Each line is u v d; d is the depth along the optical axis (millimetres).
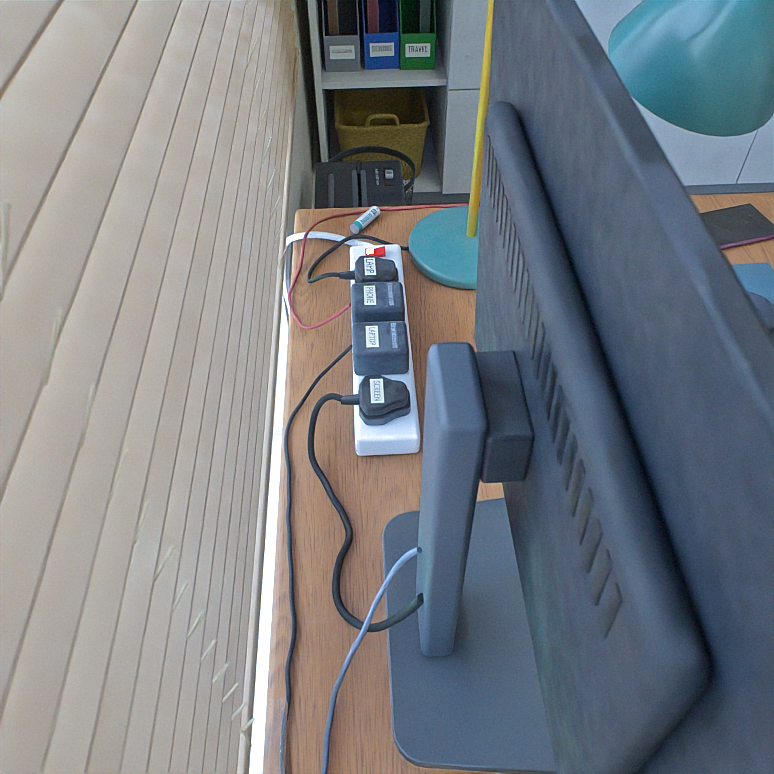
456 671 539
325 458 685
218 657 411
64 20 261
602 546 237
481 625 562
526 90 390
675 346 213
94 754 238
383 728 523
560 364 282
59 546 222
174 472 350
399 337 704
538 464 336
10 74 183
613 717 240
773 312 770
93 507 235
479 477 366
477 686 531
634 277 244
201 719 361
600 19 1808
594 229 285
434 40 1910
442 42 1984
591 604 257
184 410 344
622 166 247
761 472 168
